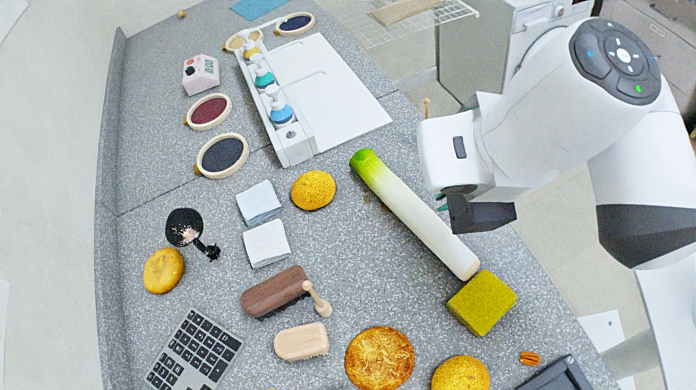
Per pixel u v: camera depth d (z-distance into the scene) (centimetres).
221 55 99.8
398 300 52.1
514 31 125.5
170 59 105.9
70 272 51.4
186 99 90.7
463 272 49.2
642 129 22.0
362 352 47.8
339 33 94.2
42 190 51.9
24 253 42.2
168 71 101.7
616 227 23.2
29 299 39.6
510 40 129.3
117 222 71.4
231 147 76.0
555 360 41.9
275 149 66.8
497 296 46.5
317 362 49.0
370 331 49.6
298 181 64.0
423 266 54.3
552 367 40.0
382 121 71.8
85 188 66.8
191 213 52.1
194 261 62.4
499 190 29.4
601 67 18.0
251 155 74.2
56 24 74.0
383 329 49.4
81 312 49.7
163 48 111.8
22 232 43.4
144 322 57.1
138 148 83.7
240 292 57.5
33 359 35.4
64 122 66.5
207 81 88.6
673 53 106.4
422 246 56.2
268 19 106.8
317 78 83.4
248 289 52.9
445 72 193.2
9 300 35.9
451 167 30.7
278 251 58.4
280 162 71.6
